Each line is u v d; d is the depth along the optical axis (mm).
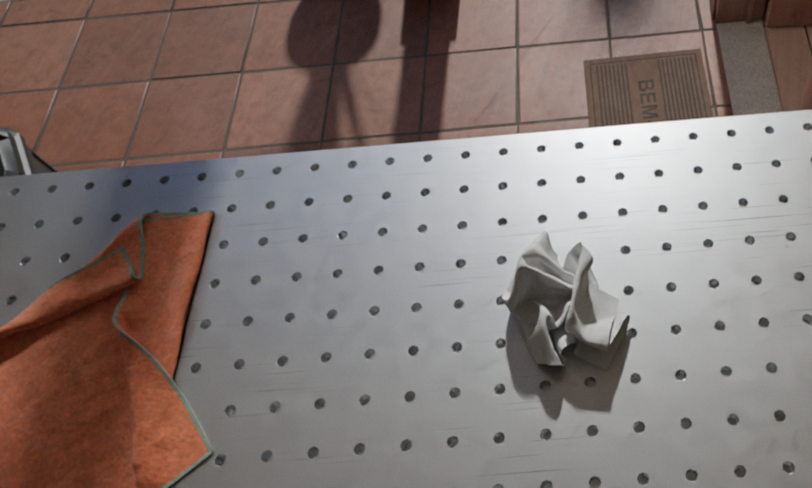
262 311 700
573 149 774
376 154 783
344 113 1861
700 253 707
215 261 729
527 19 1989
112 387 668
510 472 616
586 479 611
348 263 721
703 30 1941
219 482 624
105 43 2023
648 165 760
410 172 770
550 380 653
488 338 676
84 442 644
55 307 697
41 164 1620
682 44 1918
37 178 790
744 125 778
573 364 660
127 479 627
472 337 677
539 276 640
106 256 725
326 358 685
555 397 646
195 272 715
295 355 677
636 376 661
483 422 638
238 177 787
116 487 624
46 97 1935
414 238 731
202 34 2020
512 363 663
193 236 738
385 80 1907
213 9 2065
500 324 682
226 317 699
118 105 1911
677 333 682
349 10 2038
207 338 689
